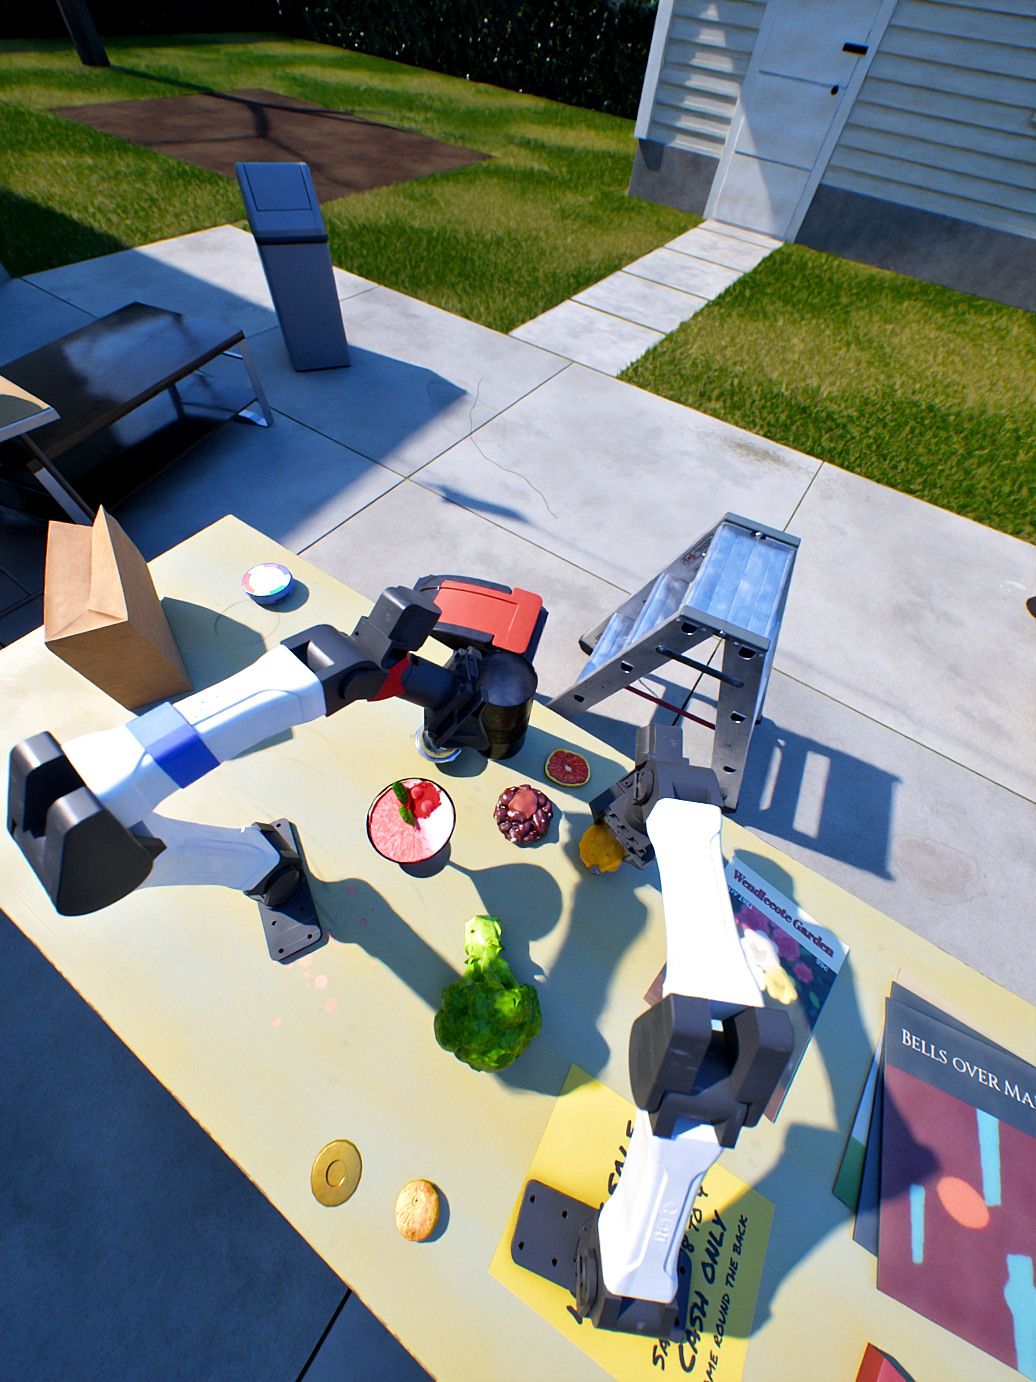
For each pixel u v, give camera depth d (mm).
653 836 500
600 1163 588
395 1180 567
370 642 511
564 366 3237
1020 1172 606
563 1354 507
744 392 3196
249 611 995
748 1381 507
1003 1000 718
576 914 736
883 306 4278
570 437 2787
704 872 433
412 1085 614
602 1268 441
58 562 765
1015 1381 521
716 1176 590
